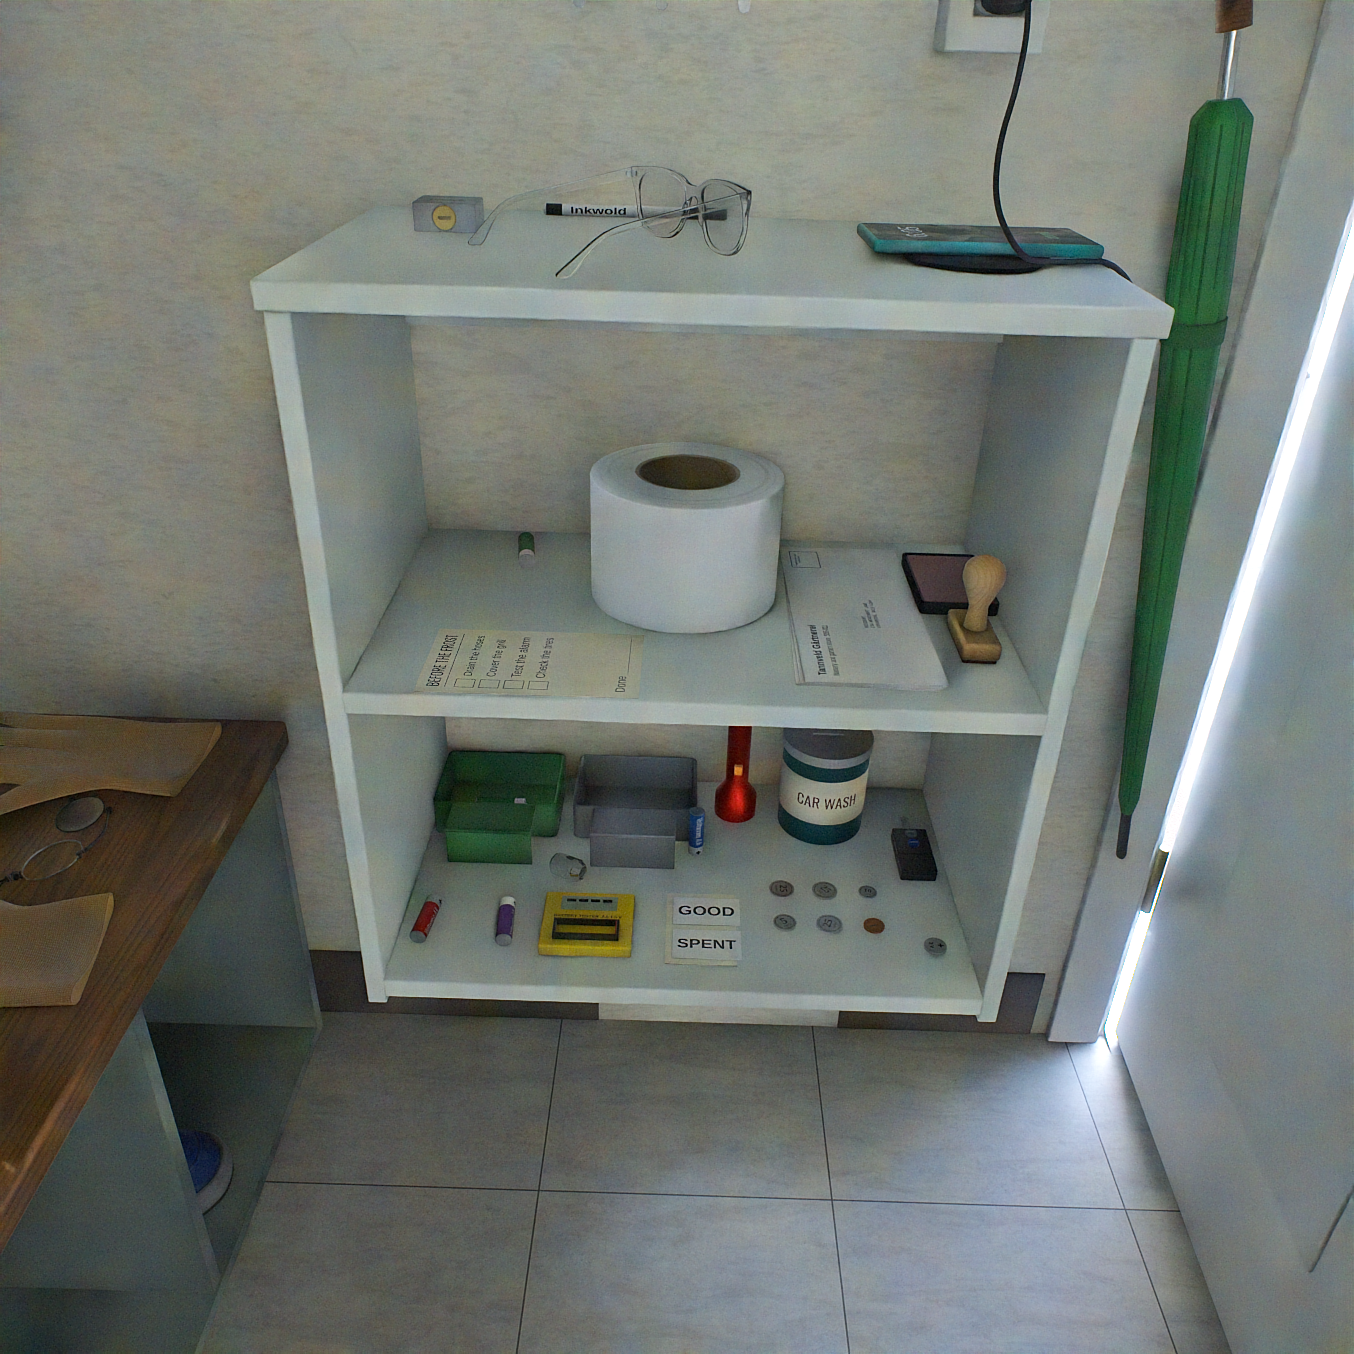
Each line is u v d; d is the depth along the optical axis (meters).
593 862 1.070
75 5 0.851
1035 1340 1.057
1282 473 3.163
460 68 0.867
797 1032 1.370
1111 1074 1.328
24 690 1.157
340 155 0.900
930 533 1.053
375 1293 1.079
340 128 0.890
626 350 0.973
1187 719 1.134
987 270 0.732
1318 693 0.936
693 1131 1.245
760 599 0.905
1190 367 0.904
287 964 1.226
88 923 0.836
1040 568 0.828
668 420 1.003
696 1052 1.340
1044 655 0.813
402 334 0.939
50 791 0.966
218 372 0.989
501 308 0.664
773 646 0.875
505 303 0.663
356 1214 1.149
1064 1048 1.360
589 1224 1.146
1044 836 1.229
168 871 0.901
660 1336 1.051
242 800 0.991
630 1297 1.082
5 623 1.118
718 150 0.893
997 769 0.922
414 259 0.724
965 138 0.886
